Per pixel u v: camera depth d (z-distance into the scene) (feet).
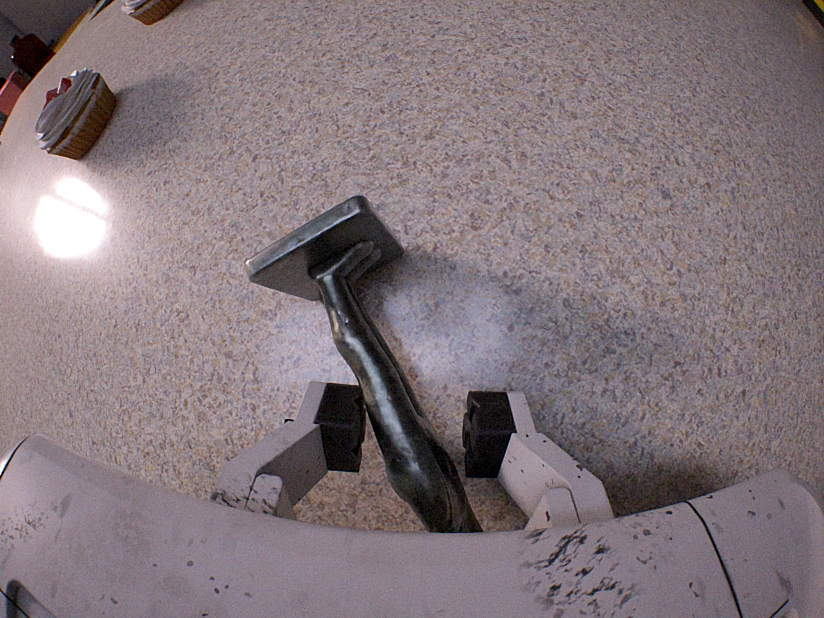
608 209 0.370
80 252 0.485
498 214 0.386
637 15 0.412
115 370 0.428
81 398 0.434
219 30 0.530
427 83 0.427
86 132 0.498
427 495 0.261
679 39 0.395
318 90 0.450
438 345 0.372
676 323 0.339
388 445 0.274
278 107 0.455
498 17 0.437
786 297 0.314
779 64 0.358
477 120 0.408
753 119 0.355
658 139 0.374
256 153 0.445
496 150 0.398
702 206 0.353
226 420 0.390
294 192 0.424
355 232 0.283
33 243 0.538
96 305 0.455
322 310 0.395
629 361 0.342
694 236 0.350
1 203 0.666
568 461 0.235
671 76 0.386
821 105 0.326
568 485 0.216
